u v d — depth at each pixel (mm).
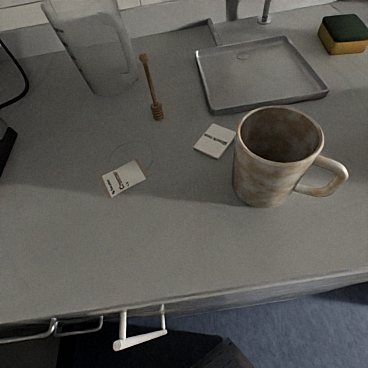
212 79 423
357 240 239
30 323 569
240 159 222
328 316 931
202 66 451
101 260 257
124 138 363
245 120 231
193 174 309
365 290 967
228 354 593
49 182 329
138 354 929
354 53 422
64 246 271
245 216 268
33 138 387
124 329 307
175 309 433
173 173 314
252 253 243
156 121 378
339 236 243
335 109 348
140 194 301
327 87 356
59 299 239
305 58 404
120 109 406
